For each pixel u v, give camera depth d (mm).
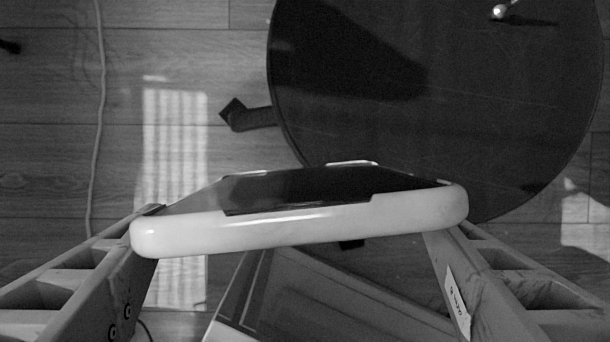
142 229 92
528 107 438
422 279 955
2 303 81
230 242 91
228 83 924
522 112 438
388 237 949
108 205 934
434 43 432
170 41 917
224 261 945
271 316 764
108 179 931
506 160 441
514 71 436
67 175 928
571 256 959
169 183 933
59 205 932
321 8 430
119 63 918
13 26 909
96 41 914
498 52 434
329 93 434
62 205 932
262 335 405
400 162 439
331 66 432
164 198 935
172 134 928
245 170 935
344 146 438
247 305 456
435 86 435
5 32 910
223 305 428
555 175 449
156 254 92
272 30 436
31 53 913
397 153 438
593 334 78
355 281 811
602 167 949
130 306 99
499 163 441
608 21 932
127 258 99
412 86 434
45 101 919
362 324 792
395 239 949
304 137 441
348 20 430
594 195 952
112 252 99
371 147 437
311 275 798
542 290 91
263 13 918
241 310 455
